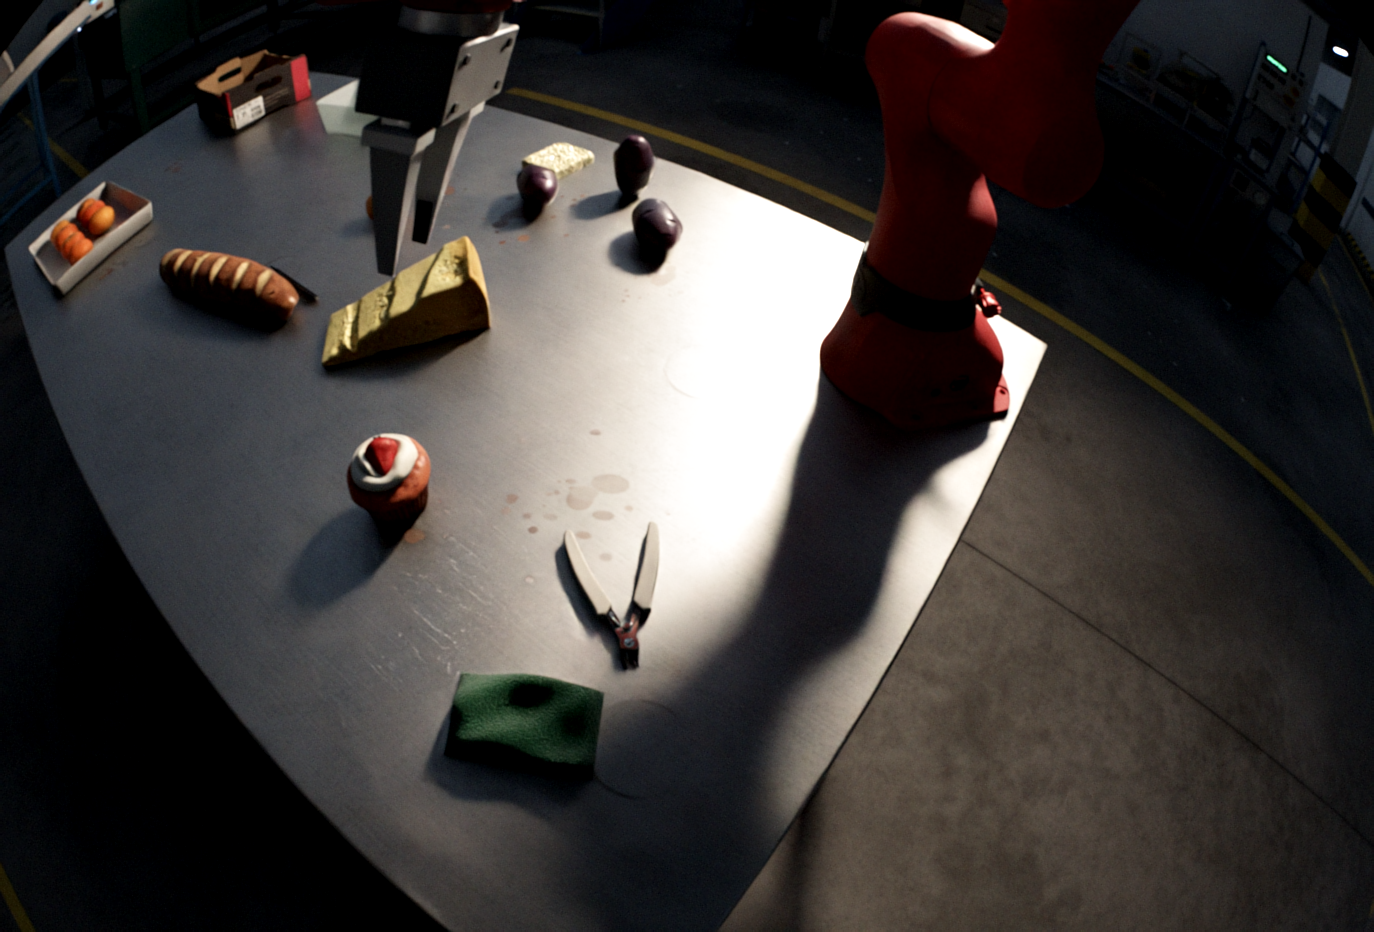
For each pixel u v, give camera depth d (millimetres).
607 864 448
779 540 609
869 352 672
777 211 910
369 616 532
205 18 2467
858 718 526
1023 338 816
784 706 526
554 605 556
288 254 792
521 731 470
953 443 695
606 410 673
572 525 598
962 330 642
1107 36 367
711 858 457
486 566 569
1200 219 3108
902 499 647
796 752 506
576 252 814
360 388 665
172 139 1073
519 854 445
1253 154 2266
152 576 521
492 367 693
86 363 665
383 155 313
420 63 272
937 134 492
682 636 551
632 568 581
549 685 489
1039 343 815
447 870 431
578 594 563
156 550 536
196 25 2448
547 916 422
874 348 665
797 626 565
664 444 656
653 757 495
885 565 605
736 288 798
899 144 523
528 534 589
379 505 535
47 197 2727
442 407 659
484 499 604
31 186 2936
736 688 531
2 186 3162
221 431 620
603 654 537
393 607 539
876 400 698
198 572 531
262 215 851
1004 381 747
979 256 564
